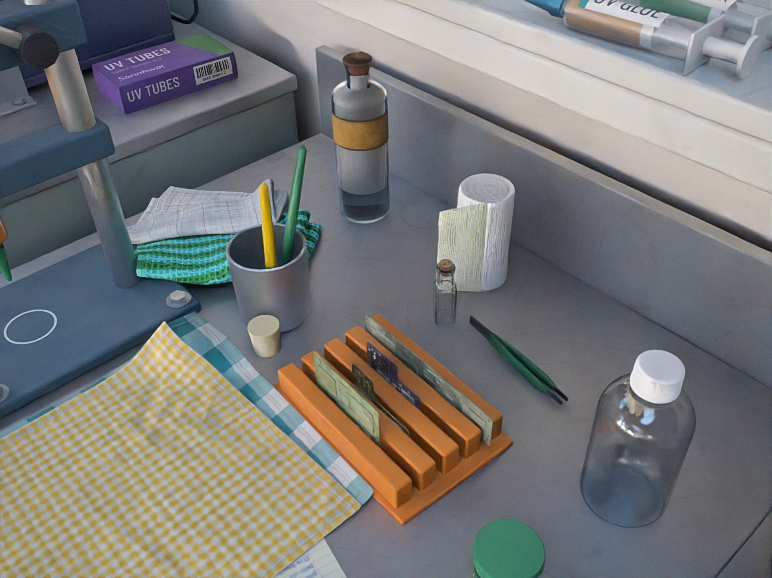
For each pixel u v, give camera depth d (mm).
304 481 568
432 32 395
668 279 661
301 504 553
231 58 937
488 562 483
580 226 710
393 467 543
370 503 556
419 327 695
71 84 593
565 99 350
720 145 302
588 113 344
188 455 588
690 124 308
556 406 622
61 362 651
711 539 529
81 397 635
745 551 521
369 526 542
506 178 755
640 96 321
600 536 532
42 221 826
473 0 405
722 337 646
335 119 748
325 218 828
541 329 690
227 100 912
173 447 594
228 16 1083
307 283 686
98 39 952
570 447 590
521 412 618
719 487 560
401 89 815
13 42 523
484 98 778
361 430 569
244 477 571
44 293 720
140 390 640
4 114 891
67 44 570
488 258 705
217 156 942
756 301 605
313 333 692
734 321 629
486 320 701
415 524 542
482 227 683
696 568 513
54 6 552
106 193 659
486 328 679
